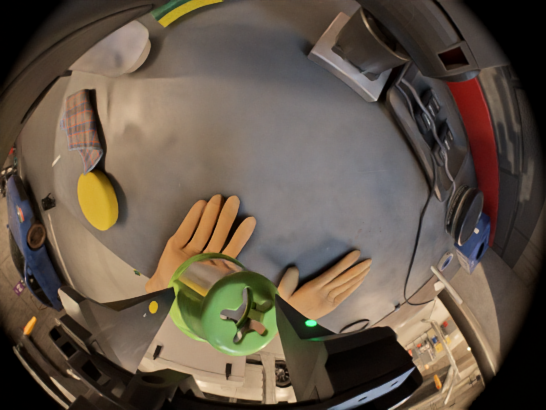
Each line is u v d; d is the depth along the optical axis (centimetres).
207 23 10.2
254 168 17.3
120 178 17.6
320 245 21.1
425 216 19.4
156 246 21.8
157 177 17.6
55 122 72.5
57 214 124.8
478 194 11.9
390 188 17.8
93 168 16.8
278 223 19.8
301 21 10.2
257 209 19.2
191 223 17.8
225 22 10.3
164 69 12.5
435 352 331.1
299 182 17.8
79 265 166.6
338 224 19.9
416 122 13.0
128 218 20.1
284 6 9.2
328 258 22.1
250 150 16.5
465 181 16.2
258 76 13.4
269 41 11.6
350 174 17.3
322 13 9.3
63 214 123.9
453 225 17.1
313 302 21.3
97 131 14.6
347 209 19.0
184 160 16.9
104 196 16.2
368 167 16.9
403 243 21.4
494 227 13.0
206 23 10.2
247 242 21.0
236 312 27.9
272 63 12.8
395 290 26.9
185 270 13.4
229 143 16.3
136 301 7.0
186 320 9.2
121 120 14.5
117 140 15.5
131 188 18.2
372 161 16.5
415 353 459.1
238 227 19.0
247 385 175.1
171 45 11.1
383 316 32.0
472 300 17.8
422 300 31.3
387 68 8.4
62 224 131.6
